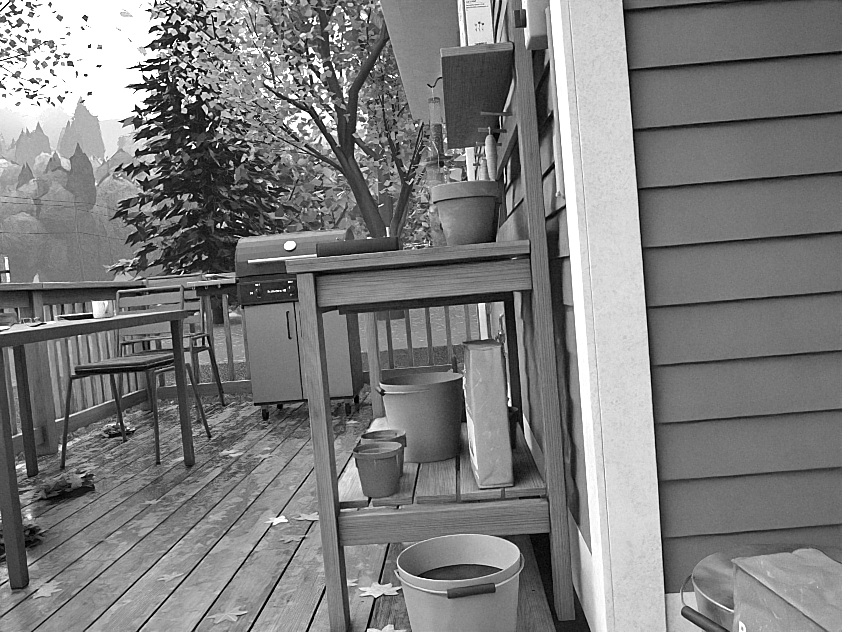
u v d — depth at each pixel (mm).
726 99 1265
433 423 2037
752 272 1278
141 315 3040
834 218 1265
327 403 1701
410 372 5379
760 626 816
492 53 1619
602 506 1289
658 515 1285
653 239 1280
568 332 1616
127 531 2590
